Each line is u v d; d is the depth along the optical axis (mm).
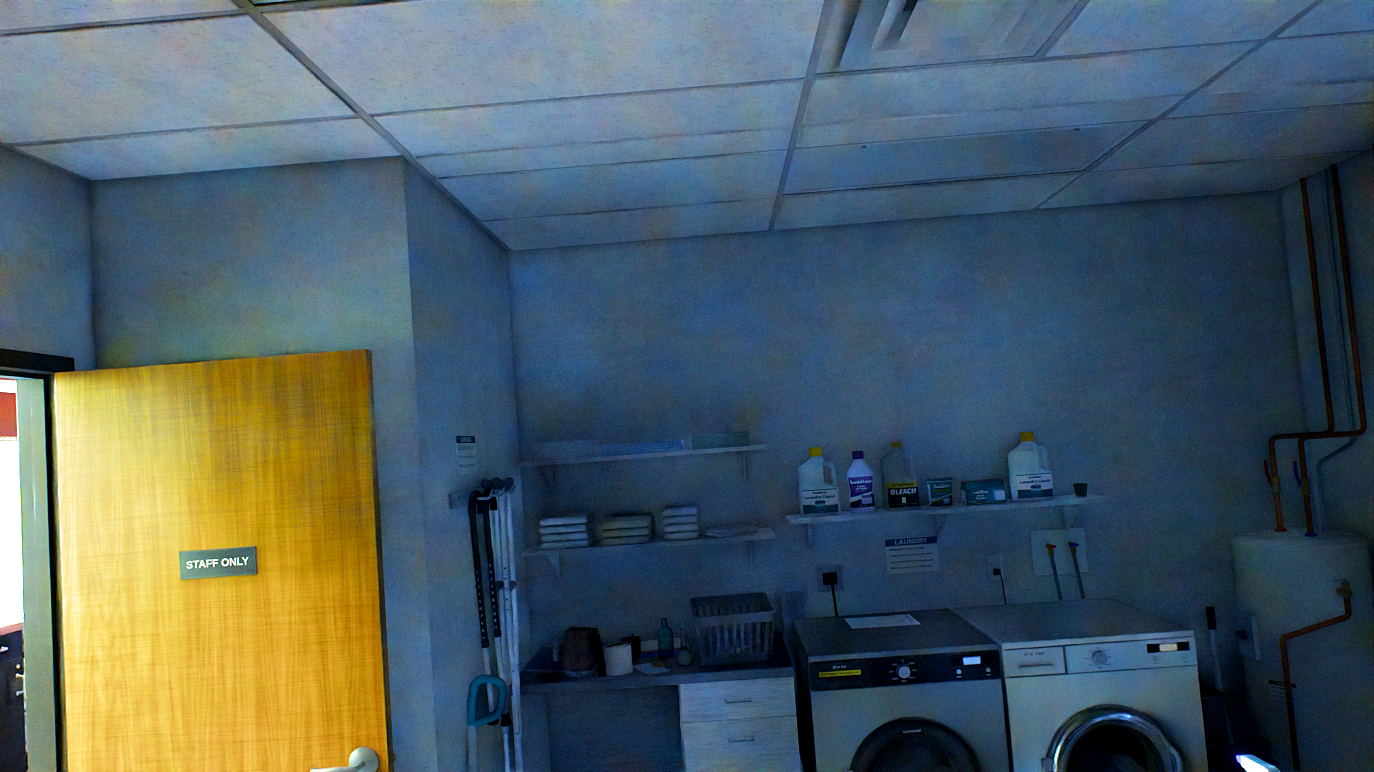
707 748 3546
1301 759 3633
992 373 4233
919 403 4235
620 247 4315
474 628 3295
